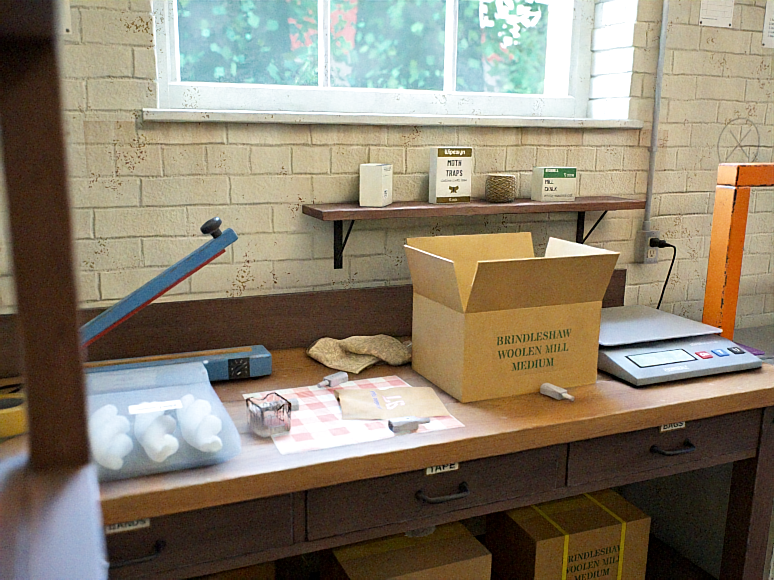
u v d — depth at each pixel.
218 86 2.017
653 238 2.383
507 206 2.020
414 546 1.872
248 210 1.916
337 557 1.818
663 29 2.283
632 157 2.362
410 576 1.761
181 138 1.816
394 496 1.466
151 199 1.817
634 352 1.848
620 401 1.657
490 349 1.634
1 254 1.713
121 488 1.229
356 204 1.977
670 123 2.394
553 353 1.704
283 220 1.958
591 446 1.642
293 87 2.101
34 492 0.544
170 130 1.802
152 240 1.838
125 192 1.791
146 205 1.816
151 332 1.861
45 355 0.562
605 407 1.620
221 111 1.812
